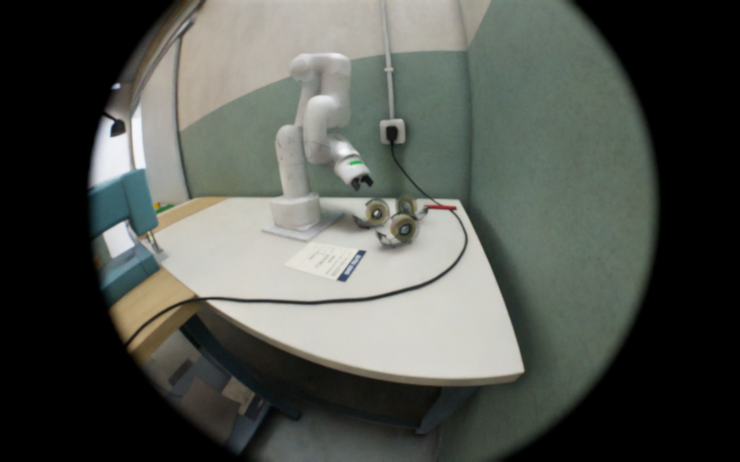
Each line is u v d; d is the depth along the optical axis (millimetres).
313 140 419
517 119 265
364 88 630
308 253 407
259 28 602
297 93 690
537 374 131
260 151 829
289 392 487
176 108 909
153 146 1093
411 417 501
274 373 693
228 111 799
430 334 206
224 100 782
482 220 504
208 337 271
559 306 141
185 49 715
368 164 727
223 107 799
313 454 319
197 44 686
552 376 103
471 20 362
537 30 132
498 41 258
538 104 192
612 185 84
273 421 438
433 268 335
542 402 92
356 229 512
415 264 352
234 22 601
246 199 906
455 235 440
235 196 980
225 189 988
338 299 270
